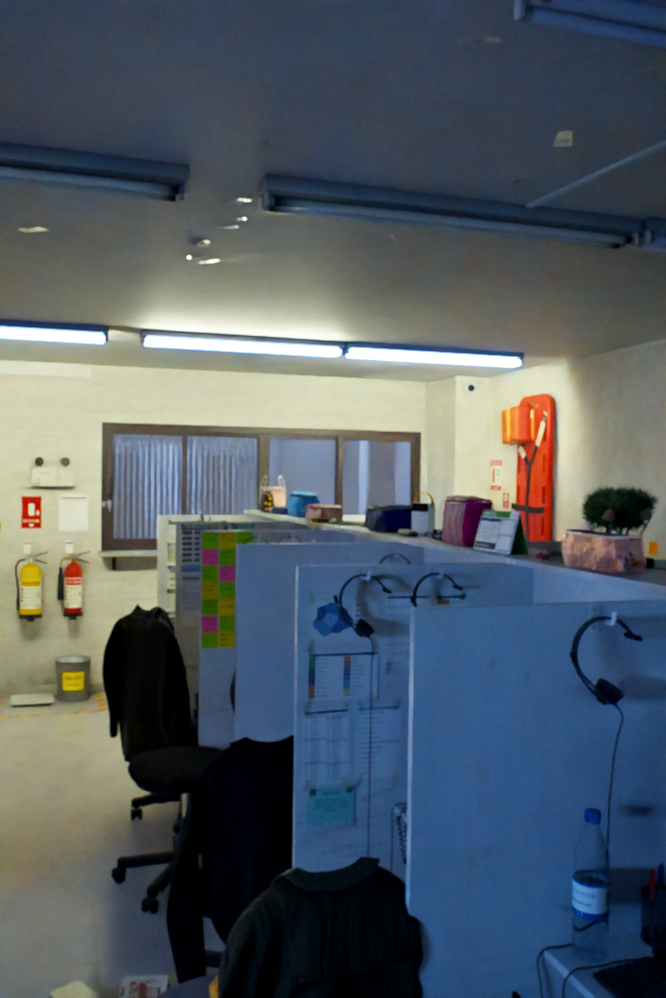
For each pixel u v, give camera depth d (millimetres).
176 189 2436
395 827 2633
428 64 1829
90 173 2398
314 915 1651
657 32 1560
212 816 2579
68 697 6690
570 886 1844
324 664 2549
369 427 7624
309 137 2230
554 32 1692
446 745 1749
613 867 1875
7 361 6692
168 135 2229
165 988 2854
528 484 6537
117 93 1988
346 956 1663
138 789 4845
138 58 1820
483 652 1768
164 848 4082
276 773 2572
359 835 2599
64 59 1829
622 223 2853
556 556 2752
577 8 1454
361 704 2589
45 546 6851
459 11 1621
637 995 1633
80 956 3157
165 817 4453
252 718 3355
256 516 5911
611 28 1532
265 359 6436
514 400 6926
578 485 6085
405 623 2623
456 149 2297
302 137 2230
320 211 2625
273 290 4059
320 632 2544
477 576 2690
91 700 6744
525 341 5443
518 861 1805
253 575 3340
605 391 5796
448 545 3152
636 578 2152
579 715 1839
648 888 1897
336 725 2567
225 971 1646
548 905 1830
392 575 2607
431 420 7684
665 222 2867
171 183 2463
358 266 3578
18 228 3092
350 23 1669
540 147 2276
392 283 3880
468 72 1863
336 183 2561
